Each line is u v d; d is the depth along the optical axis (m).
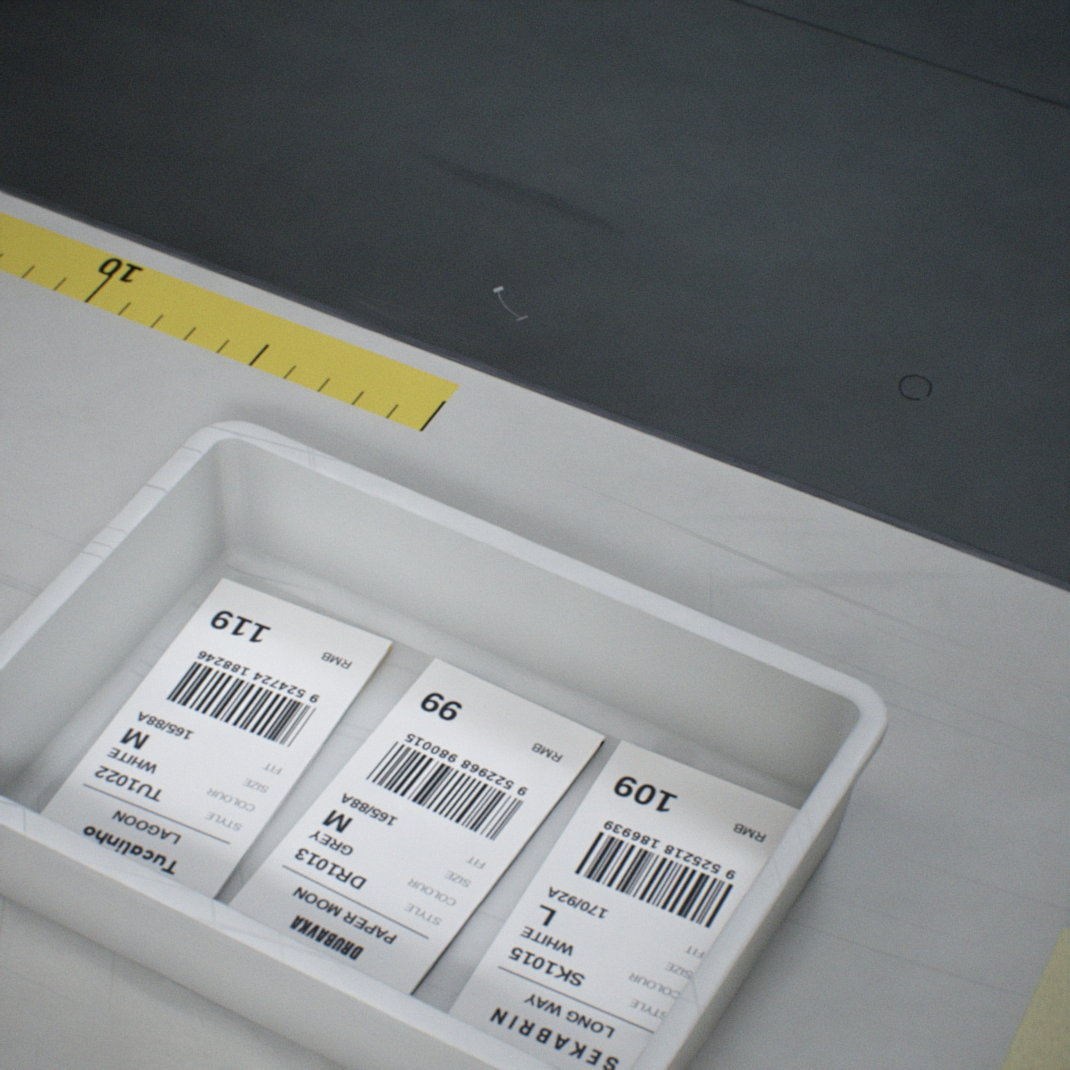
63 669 0.664
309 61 2.270
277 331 0.778
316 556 0.703
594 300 2.086
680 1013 0.582
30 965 0.635
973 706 0.694
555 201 2.161
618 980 0.630
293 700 0.682
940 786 0.676
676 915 0.642
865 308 2.087
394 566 0.691
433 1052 0.589
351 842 0.654
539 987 0.628
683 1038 0.579
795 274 2.111
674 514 0.735
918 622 0.712
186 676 0.686
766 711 0.657
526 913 0.641
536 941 0.636
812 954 0.643
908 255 2.129
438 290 2.089
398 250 2.118
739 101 2.249
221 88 2.244
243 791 0.663
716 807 0.663
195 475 0.689
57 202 2.145
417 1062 0.596
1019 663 0.703
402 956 0.632
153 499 0.677
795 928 0.647
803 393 2.024
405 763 0.670
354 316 0.784
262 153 2.190
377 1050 0.601
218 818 0.657
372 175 2.176
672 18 2.321
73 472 0.740
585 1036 0.619
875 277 2.111
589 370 2.035
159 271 0.793
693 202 2.164
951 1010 0.633
